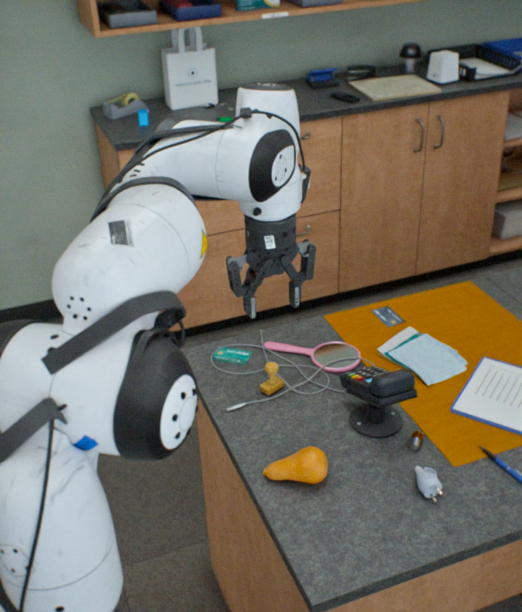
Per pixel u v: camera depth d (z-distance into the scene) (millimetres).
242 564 1803
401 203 3245
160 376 676
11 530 662
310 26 3186
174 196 795
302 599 1372
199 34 2848
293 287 1195
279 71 3230
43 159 3042
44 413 671
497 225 3711
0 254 3163
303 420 1636
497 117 3215
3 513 659
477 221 3449
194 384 724
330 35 3238
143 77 3033
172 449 704
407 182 3204
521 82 3157
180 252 759
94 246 706
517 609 2083
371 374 1608
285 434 1600
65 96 2958
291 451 1556
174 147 974
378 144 3063
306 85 3182
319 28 3205
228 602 2092
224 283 3109
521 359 1798
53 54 2870
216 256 3035
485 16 3467
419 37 3395
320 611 1265
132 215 745
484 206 3422
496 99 3170
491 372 1751
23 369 698
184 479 2534
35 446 685
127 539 2326
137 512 2417
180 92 2927
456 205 3360
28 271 3244
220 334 3253
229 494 1769
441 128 3093
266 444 1576
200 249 798
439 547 1340
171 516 2399
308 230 3098
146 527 2364
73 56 2899
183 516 2398
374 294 3495
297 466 1452
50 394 686
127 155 2704
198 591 2160
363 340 1881
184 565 2238
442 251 3457
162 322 788
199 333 3255
